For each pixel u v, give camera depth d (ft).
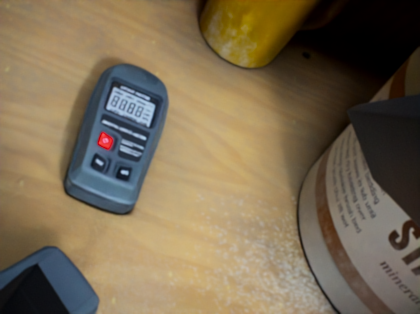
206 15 1.806
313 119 1.858
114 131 1.415
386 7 2.026
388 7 2.025
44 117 1.474
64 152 1.447
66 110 1.510
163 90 1.541
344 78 2.021
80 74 1.584
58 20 1.646
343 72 2.035
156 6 1.829
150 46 1.736
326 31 2.114
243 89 1.801
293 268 1.546
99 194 1.356
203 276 1.430
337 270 1.477
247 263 1.498
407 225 1.282
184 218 1.490
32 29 1.595
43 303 0.255
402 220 1.289
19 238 1.296
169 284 1.384
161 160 1.550
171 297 1.370
